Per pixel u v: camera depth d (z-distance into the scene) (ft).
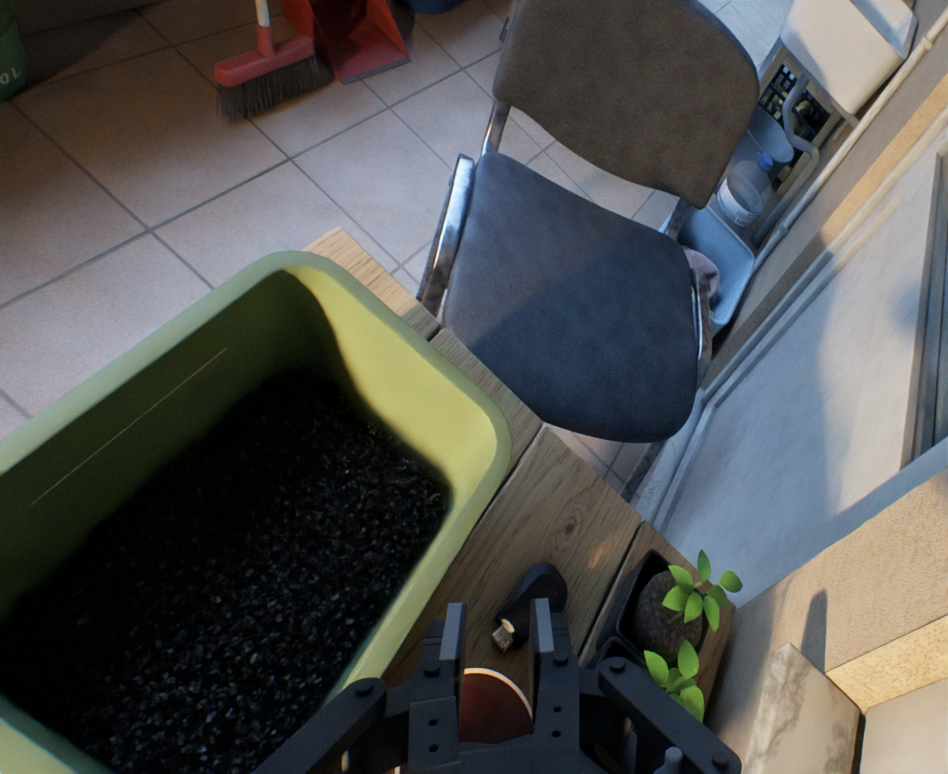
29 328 3.389
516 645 1.485
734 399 5.169
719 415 5.340
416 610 1.116
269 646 1.214
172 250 3.990
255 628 1.216
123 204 3.956
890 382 2.453
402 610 1.103
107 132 4.106
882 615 1.325
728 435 4.615
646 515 5.057
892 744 1.257
